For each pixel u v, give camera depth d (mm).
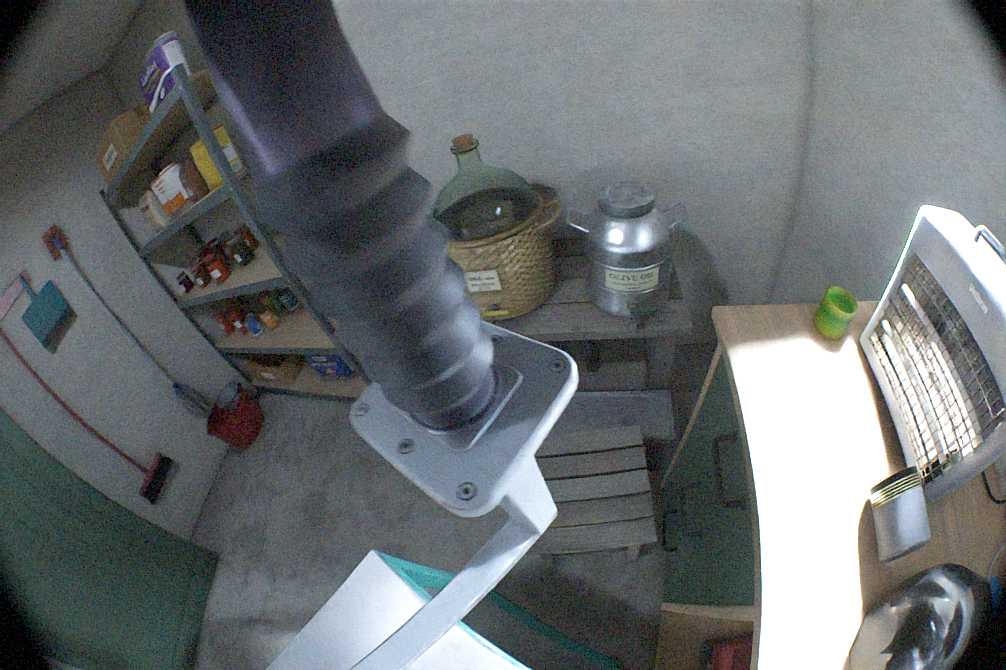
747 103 716
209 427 1520
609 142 933
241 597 994
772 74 620
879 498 198
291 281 1043
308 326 1460
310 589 1038
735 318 488
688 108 790
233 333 1654
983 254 104
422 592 452
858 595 158
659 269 786
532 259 875
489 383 100
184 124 932
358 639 371
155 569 753
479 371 89
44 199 495
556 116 905
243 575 1083
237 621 896
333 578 1073
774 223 968
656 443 944
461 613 178
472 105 918
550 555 824
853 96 423
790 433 336
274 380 1825
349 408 1718
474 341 83
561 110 889
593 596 889
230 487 1476
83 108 565
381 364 77
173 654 574
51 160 475
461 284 77
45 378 565
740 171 880
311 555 1156
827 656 128
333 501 1341
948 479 126
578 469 809
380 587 438
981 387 98
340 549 1168
